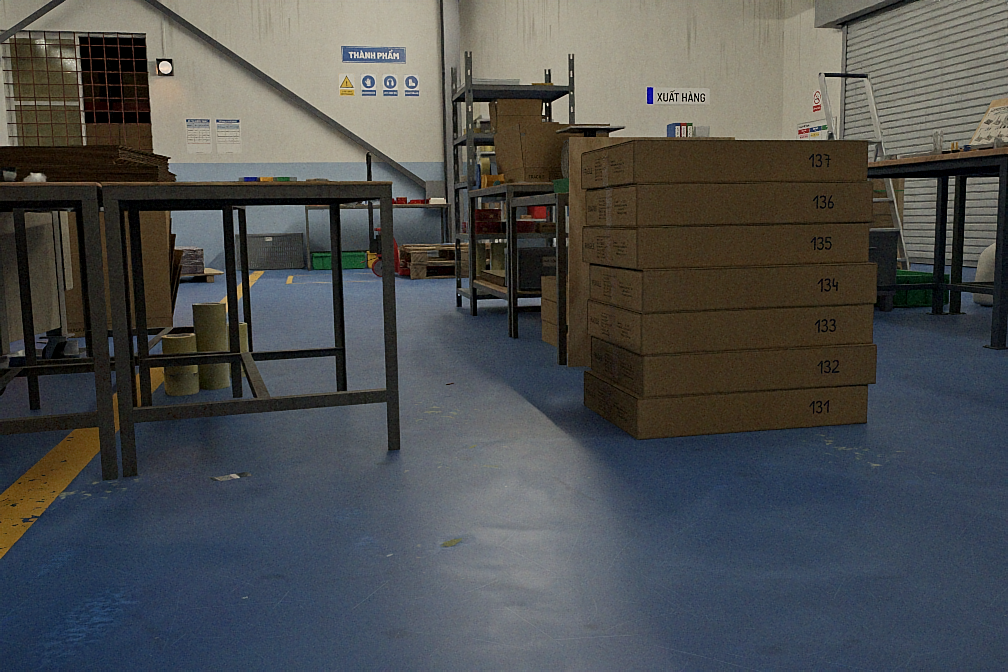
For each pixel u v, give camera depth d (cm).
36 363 275.9
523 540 157.1
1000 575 138.5
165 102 1082.9
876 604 129.0
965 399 268.2
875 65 1027.5
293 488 190.3
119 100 1292.3
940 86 923.8
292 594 136.0
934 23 928.6
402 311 557.4
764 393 232.3
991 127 436.0
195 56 1083.7
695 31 1208.8
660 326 224.8
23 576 144.9
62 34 1058.7
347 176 1137.4
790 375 233.1
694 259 226.8
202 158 1099.2
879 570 141.2
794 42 1210.6
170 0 1070.5
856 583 136.4
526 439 229.0
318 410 268.6
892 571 140.8
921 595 131.8
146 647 119.8
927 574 139.4
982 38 863.8
